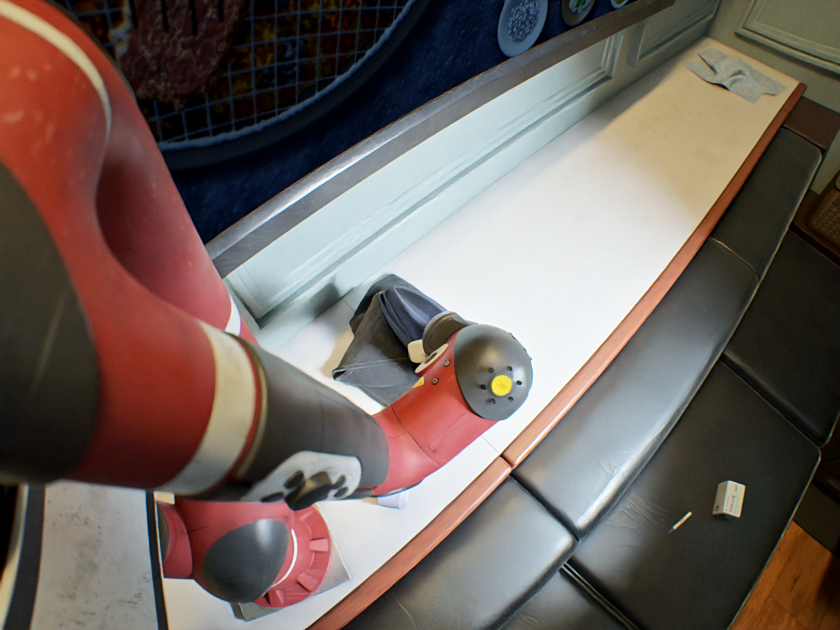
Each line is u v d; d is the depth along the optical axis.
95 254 0.134
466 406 0.403
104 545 0.274
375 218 0.857
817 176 1.537
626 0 0.828
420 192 0.898
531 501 0.771
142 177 0.248
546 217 1.045
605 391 0.867
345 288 0.953
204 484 0.183
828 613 1.179
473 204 1.080
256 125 0.472
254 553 0.380
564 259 0.980
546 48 0.739
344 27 0.460
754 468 1.063
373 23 0.483
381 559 0.694
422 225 1.008
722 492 1.013
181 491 0.180
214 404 0.173
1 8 0.129
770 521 0.982
